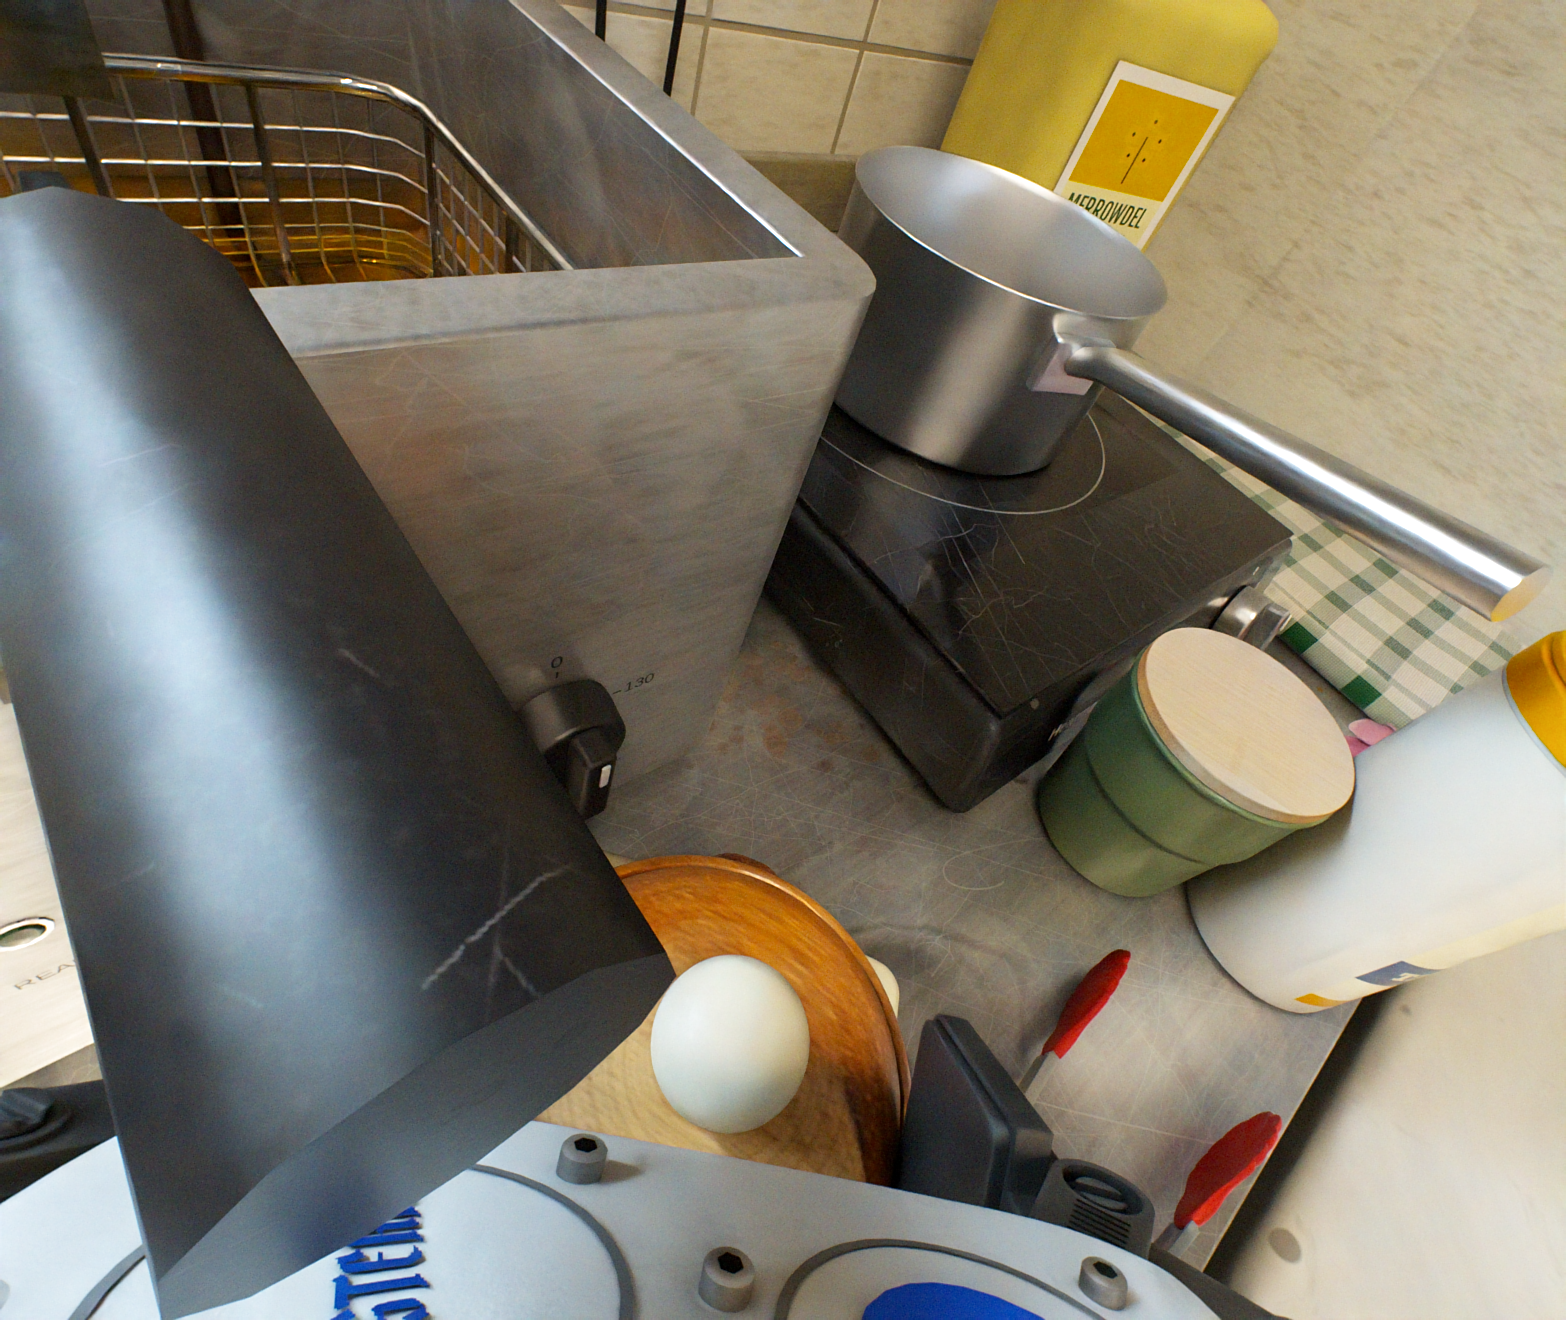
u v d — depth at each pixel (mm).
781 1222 62
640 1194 61
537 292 123
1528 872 226
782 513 202
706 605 213
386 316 108
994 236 435
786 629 369
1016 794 345
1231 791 252
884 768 334
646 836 284
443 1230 52
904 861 307
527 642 175
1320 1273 302
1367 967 275
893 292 333
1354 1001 326
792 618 356
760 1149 118
